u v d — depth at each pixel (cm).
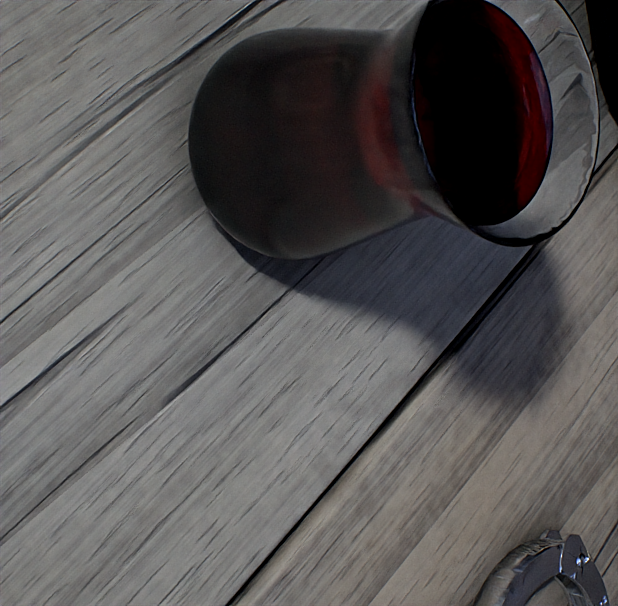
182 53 27.2
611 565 38.4
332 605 30.1
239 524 28.1
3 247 24.1
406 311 32.0
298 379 29.4
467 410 33.7
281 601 29.0
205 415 27.5
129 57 26.2
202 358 27.5
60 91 25.0
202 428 27.4
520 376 35.3
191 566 27.2
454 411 33.3
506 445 34.8
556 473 36.4
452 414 33.3
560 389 36.6
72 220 25.2
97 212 25.6
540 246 36.3
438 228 32.9
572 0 37.3
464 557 33.5
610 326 38.5
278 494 28.9
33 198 24.6
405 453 32.0
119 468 25.9
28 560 24.4
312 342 29.7
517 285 35.3
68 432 25.1
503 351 34.8
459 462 33.4
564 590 36.5
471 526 33.8
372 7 31.3
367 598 31.0
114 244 25.9
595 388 37.9
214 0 27.8
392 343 31.6
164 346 26.8
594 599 35.9
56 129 25.0
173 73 27.0
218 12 27.9
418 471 32.3
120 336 26.0
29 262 24.5
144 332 26.4
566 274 36.9
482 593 33.8
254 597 28.5
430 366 32.9
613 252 38.6
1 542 24.0
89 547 25.4
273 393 28.9
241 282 28.2
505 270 34.8
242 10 28.3
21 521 24.3
